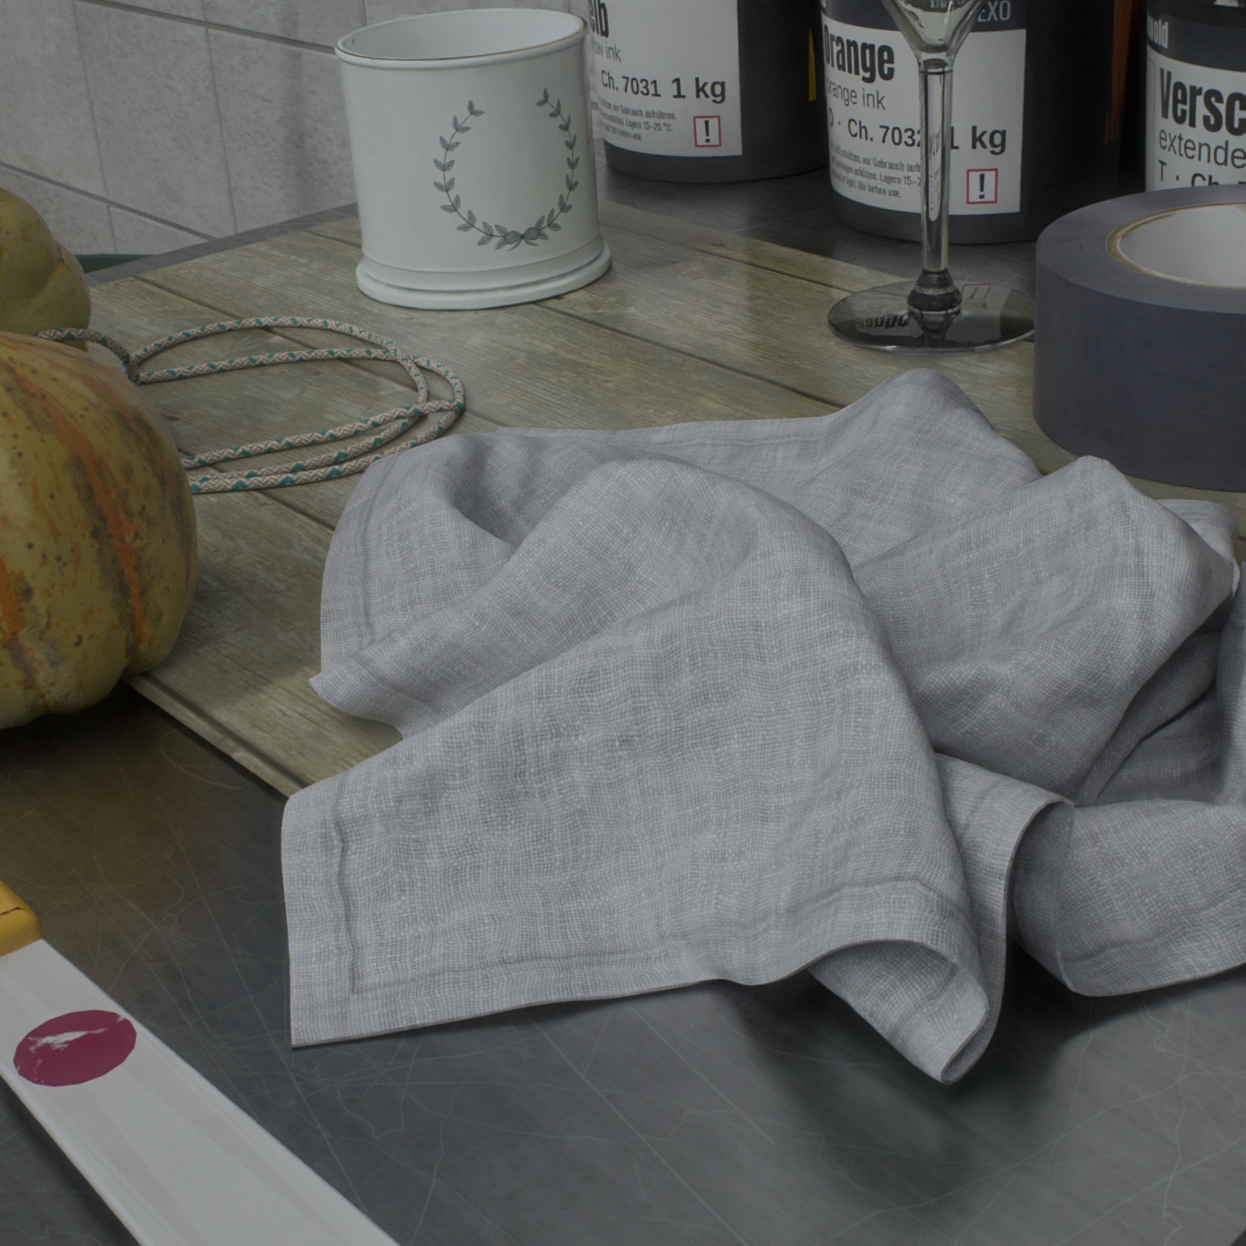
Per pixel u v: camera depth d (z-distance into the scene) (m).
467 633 0.435
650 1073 0.352
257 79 1.370
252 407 0.648
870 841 0.345
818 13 0.835
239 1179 0.323
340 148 1.318
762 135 0.847
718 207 0.825
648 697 0.386
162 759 0.459
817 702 0.372
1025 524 0.427
